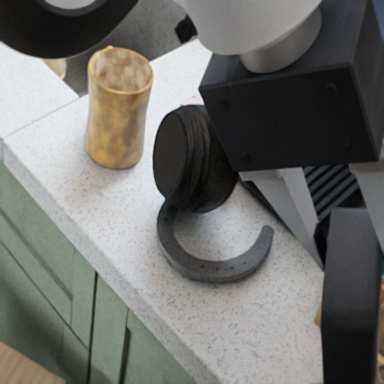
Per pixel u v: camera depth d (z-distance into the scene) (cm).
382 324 72.6
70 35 27.0
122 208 77.4
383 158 37.3
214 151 70.6
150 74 79.8
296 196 44.2
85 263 80.7
